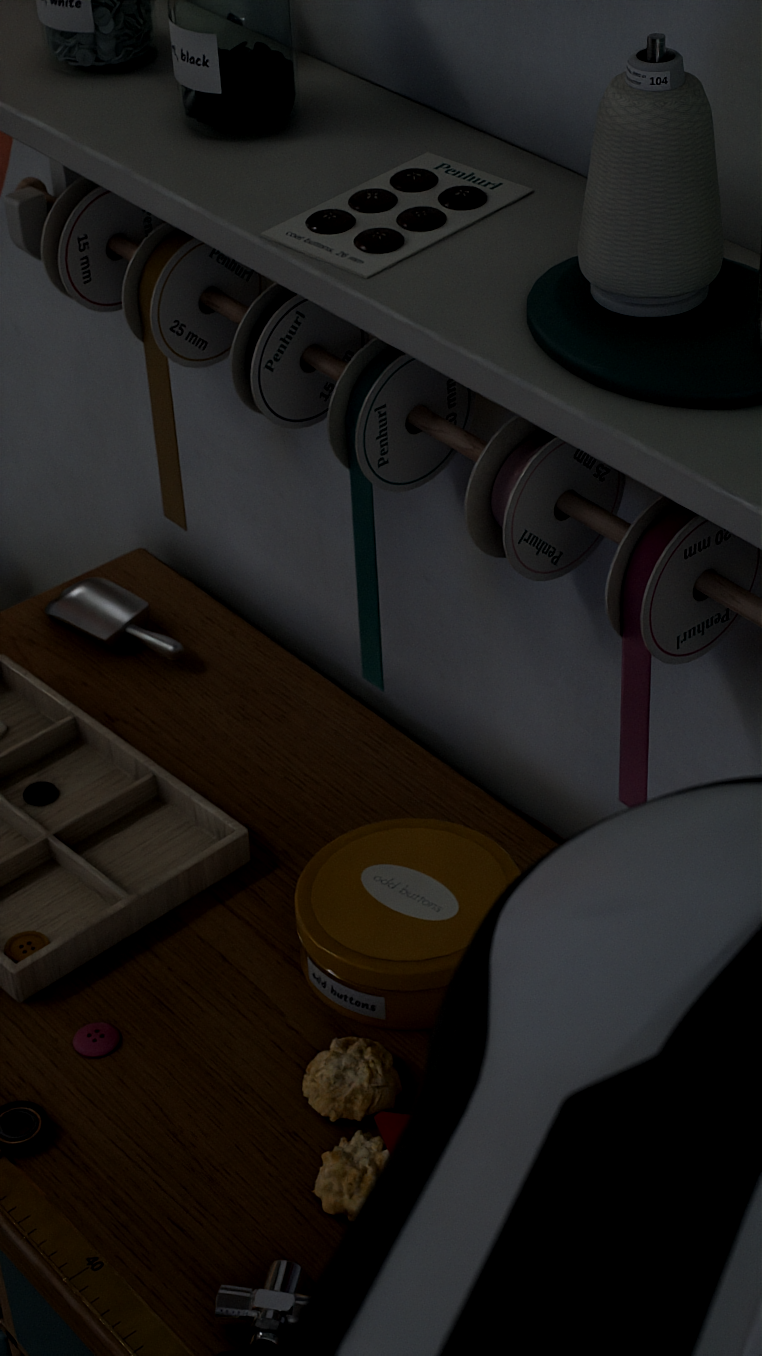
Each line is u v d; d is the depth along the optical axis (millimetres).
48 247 1445
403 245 1140
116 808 1483
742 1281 322
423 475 1294
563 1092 347
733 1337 316
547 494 1181
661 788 1380
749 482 957
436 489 1436
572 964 374
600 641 1366
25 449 1890
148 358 1413
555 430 1026
